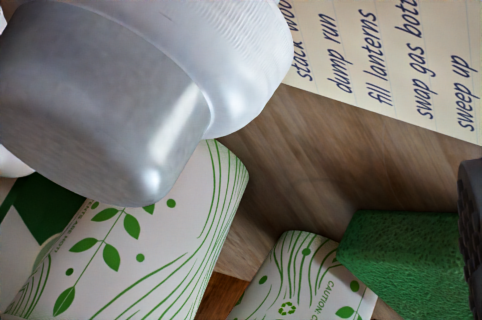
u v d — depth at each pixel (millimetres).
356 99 429
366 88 419
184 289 502
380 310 616
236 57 225
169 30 219
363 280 516
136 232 497
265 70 233
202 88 229
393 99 417
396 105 419
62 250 501
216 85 228
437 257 465
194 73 226
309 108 456
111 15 220
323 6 385
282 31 233
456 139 424
